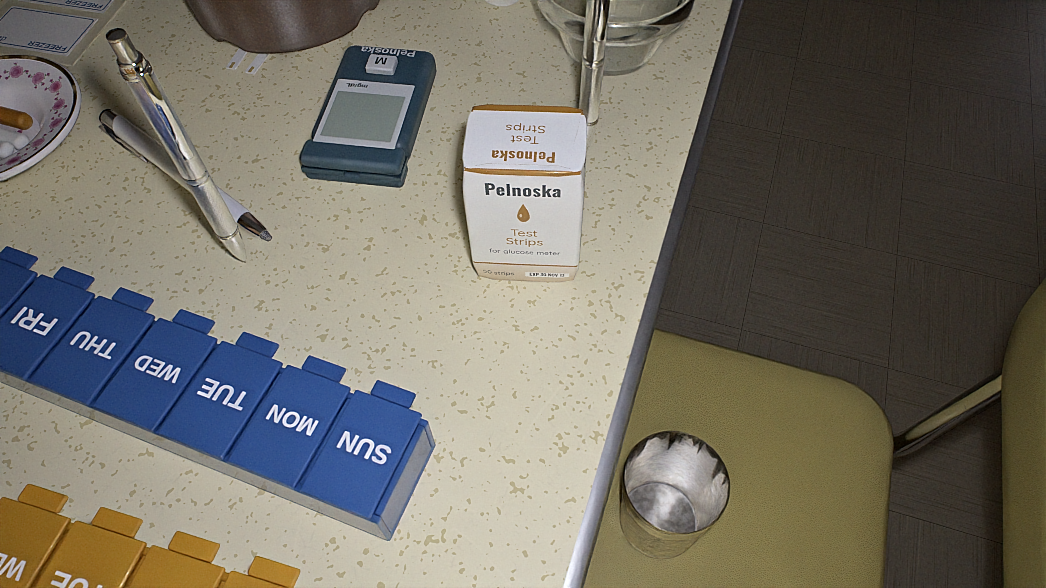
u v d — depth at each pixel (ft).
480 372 1.106
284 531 0.984
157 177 1.323
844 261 4.192
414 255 1.223
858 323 3.974
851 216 4.364
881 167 4.565
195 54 1.500
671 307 4.045
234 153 1.352
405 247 1.232
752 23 5.316
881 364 3.841
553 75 1.451
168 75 1.468
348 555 0.966
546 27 1.530
